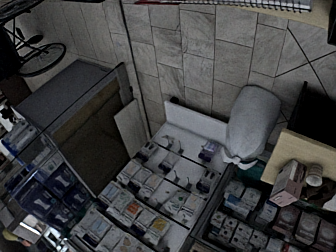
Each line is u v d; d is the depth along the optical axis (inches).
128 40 66.45
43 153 63.13
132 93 85.54
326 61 38.14
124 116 84.61
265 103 48.08
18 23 101.53
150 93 79.02
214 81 59.08
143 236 48.75
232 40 47.73
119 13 60.47
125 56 72.56
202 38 51.83
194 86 64.60
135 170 62.04
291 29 38.41
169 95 73.93
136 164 63.39
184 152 68.13
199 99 67.17
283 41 41.03
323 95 43.15
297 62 42.16
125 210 54.21
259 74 49.67
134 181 59.48
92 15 67.12
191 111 66.46
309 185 35.64
